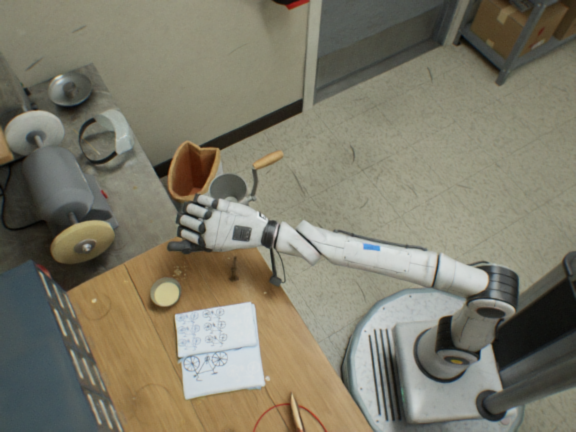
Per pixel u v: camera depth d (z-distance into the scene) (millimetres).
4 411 880
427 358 1452
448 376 1457
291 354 1143
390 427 1658
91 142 1555
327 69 2623
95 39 1673
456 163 2506
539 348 1273
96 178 1490
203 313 1169
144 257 1257
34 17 1503
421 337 1533
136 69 1862
